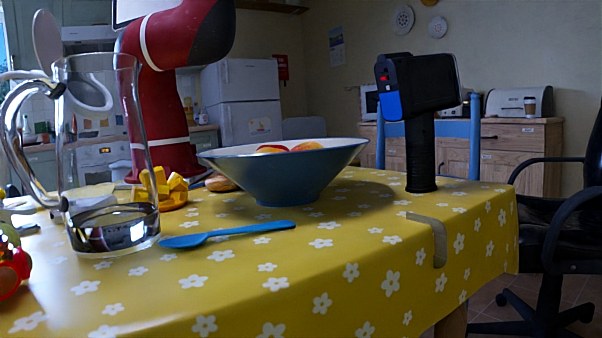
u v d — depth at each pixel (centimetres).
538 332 91.5
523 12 162.7
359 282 27.4
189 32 58.2
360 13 280.9
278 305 23.1
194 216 44.4
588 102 142.2
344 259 27.4
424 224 34.3
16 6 182.0
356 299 27.2
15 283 19.8
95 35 207.2
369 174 68.0
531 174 142.0
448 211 37.9
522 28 165.7
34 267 26.4
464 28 199.9
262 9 328.3
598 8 130.5
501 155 155.2
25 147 174.8
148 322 18.6
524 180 145.9
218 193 59.5
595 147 93.6
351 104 311.7
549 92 148.4
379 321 28.8
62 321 17.8
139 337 17.5
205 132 253.9
